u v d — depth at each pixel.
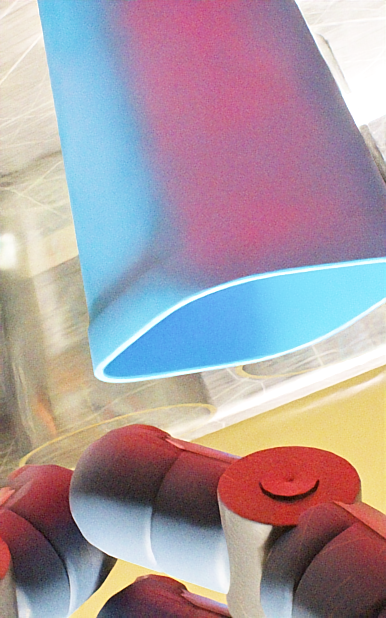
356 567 0.170
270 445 0.561
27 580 0.197
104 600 0.584
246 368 0.536
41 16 0.363
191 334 0.375
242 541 0.181
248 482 0.185
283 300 0.383
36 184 0.518
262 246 0.316
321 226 0.324
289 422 0.559
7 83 0.441
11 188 0.515
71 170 0.353
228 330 0.380
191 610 0.203
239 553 0.183
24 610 0.197
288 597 0.175
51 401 0.569
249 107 0.330
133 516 0.190
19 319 0.579
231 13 0.339
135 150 0.330
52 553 0.201
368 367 0.529
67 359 0.568
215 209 0.319
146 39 0.334
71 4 0.349
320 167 0.332
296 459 0.189
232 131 0.326
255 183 0.323
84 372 0.564
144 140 0.329
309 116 0.337
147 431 0.200
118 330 0.334
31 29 0.415
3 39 0.416
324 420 0.553
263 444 0.562
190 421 0.544
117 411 0.556
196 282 0.314
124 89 0.334
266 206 0.321
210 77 0.330
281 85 0.337
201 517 0.186
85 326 0.566
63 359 0.569
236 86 0.331
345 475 0.185
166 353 0.370
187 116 0.327
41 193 0.527
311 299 0.379
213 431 0.556
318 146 0.334
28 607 0.197
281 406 0.561
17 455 0.573
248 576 0.183
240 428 0.567
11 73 0.436
